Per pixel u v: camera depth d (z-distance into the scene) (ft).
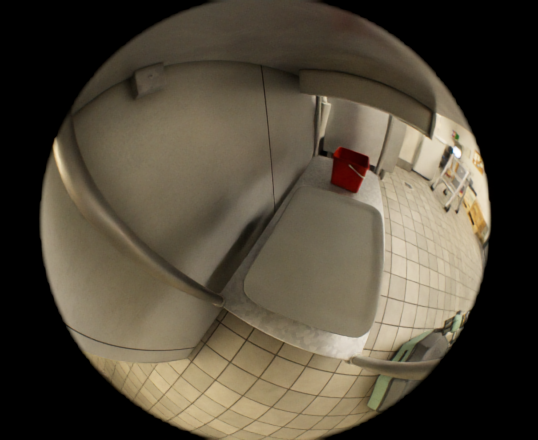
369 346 1.169
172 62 0.277
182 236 0.975
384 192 3.377
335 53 0.347
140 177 0.553
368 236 1.191
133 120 0.364
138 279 0.657
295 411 0.558
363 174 1.970
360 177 2.042
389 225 2.607
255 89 0.999
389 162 3.089
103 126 0.217
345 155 2.477
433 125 0.426
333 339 0.987
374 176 2.693
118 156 0.383
